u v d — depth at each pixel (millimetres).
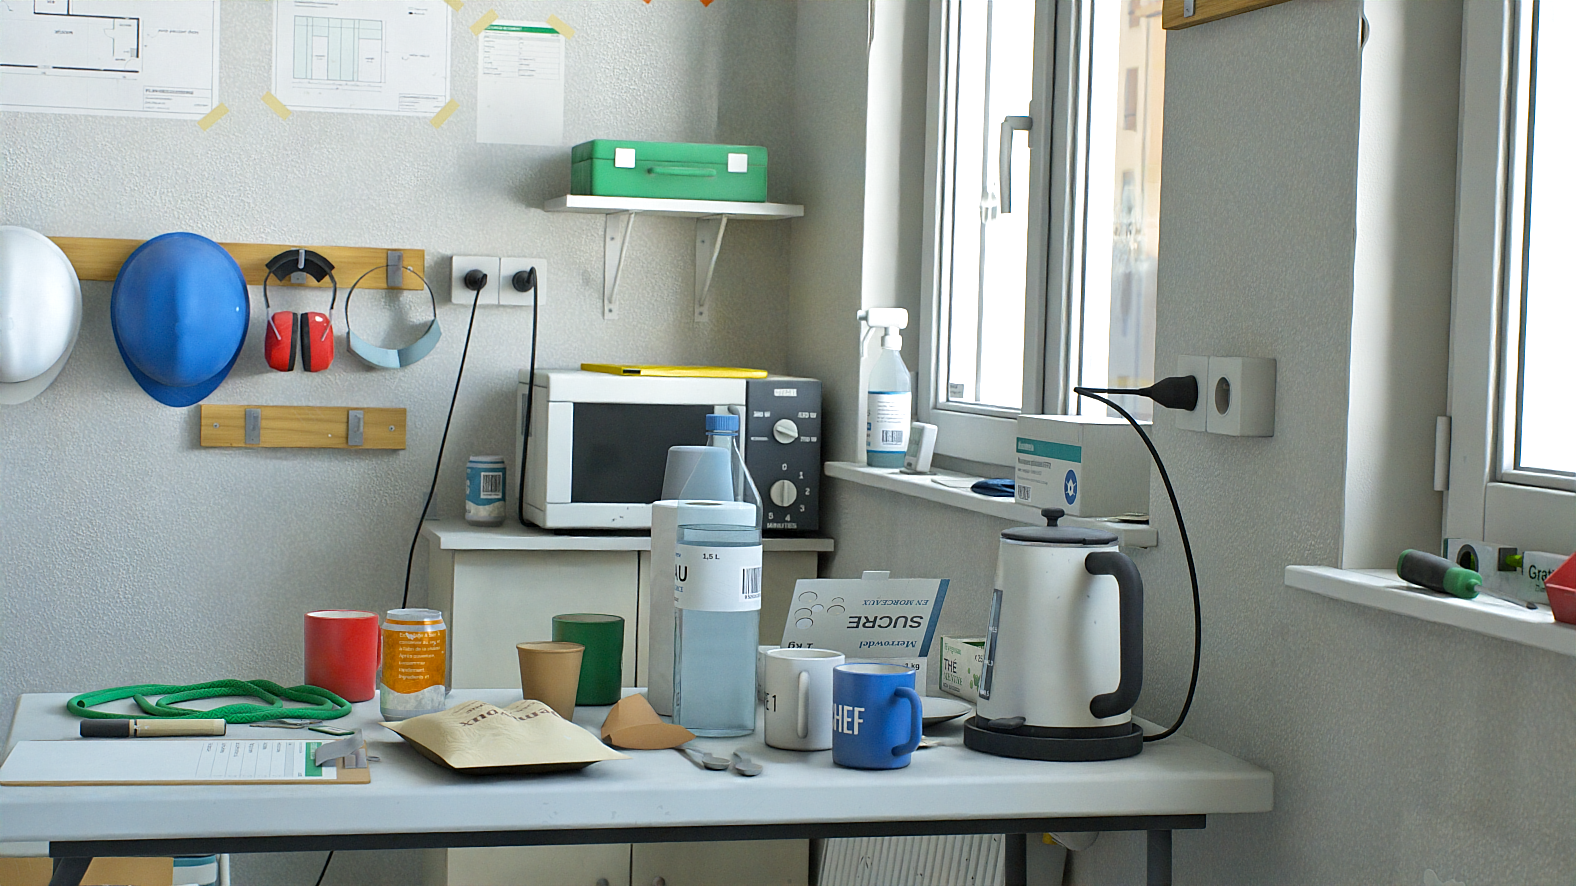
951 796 2396
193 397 4239
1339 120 2460
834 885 3796
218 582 4275
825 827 2419
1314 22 2516
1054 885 3103
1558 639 1989
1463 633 2218
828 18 4273
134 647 4246
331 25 4273
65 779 2244
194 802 2221
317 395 4300
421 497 4353
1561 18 2341
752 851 4186
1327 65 2487
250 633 4293
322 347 4185
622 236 4417
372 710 2701
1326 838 2463
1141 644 2464
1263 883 2597
